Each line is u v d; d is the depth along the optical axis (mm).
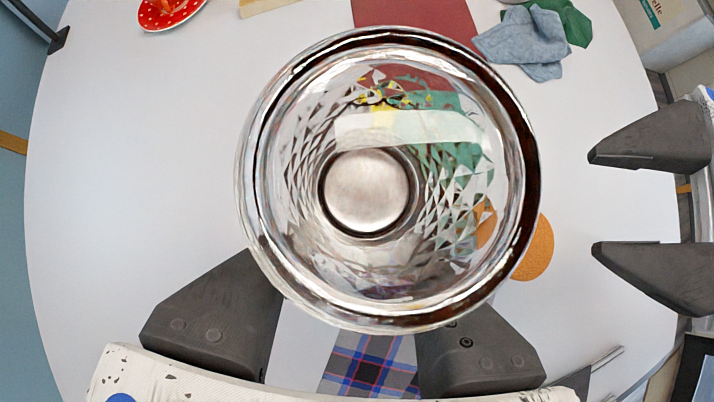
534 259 311
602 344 424
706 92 82
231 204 383
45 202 336
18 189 593
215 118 392
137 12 373
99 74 375
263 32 415
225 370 69
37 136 343
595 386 413
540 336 410
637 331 439
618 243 100
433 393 79
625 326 435
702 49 956
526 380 74
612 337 428
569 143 456
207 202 379
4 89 457
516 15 448
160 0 343
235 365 67
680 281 79
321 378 368
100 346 326
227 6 414
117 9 390
